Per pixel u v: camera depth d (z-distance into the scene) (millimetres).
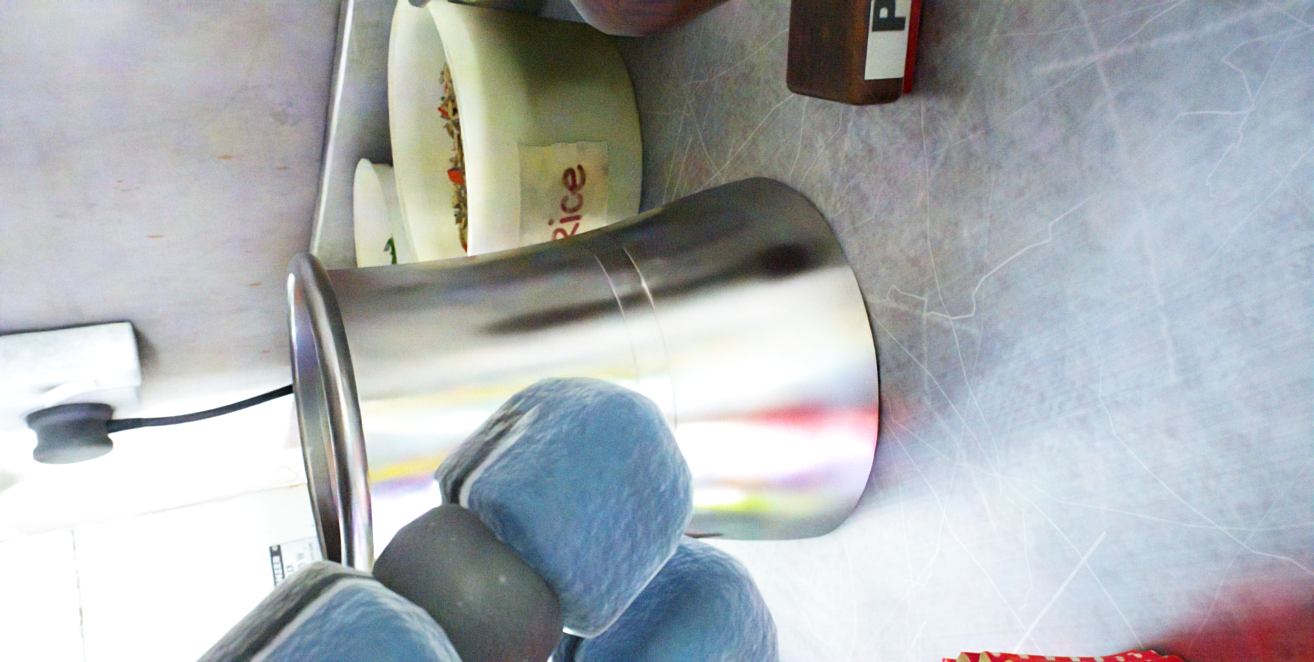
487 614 71
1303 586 169
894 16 225
